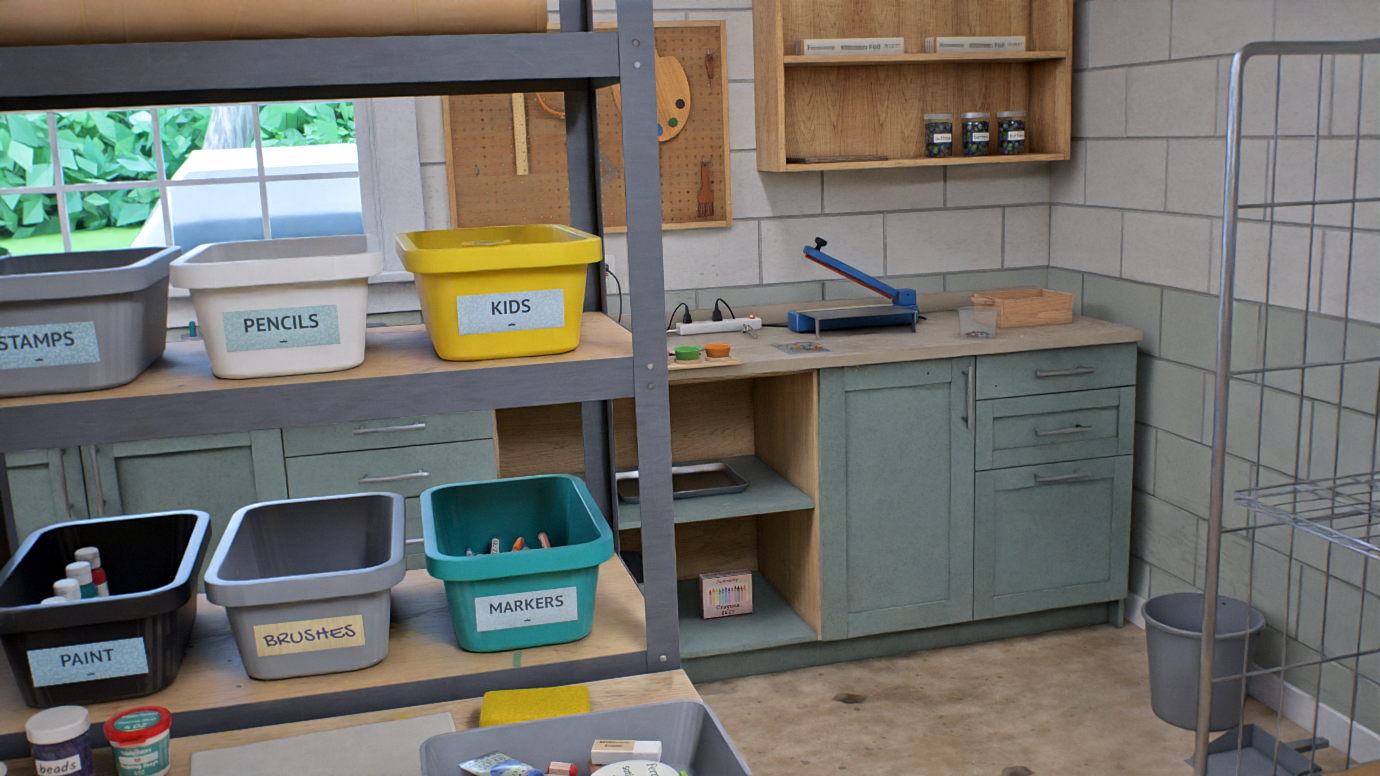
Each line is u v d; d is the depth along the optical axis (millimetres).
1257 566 3168
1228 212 2183
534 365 1331
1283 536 3063
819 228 3826
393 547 1425
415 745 1254
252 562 1562
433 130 3490
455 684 1376
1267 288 2240
